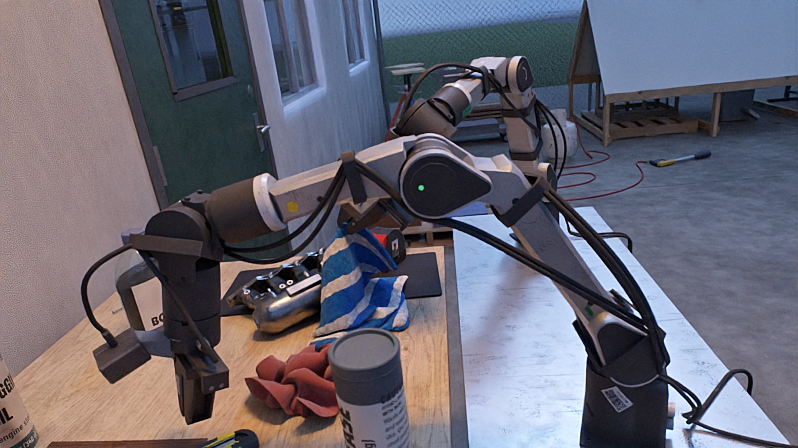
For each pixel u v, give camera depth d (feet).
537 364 2.463
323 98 11.588
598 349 1.763
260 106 7.468
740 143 15.705
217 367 1.715
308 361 2.330
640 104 19.711
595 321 1.755
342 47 14.393
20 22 3.299
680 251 9.590
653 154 15.631
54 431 2.331
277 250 7.774
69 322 3.513
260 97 7.486
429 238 10.895
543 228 1.661
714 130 16.659
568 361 2.458
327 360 2.412
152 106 4.719
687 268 8.973
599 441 1.975
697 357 2.385
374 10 21.839
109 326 3.188
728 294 8.077
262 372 2.301
